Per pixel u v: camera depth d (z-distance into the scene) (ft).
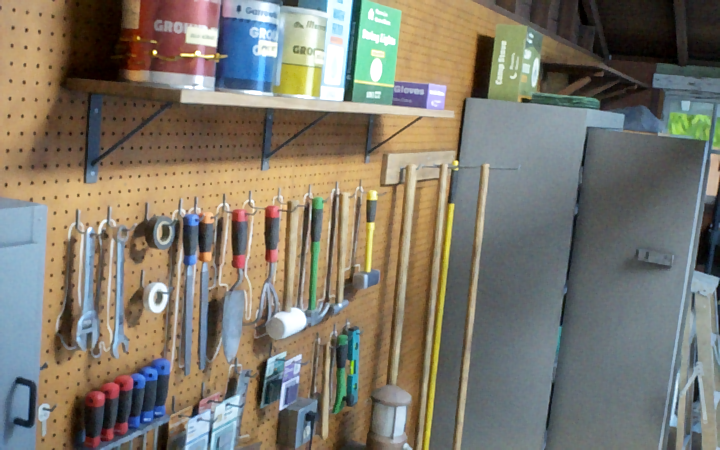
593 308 9.926
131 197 5.081
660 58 18.813
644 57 18.945
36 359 4.134
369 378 8.970
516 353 10.373
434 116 7.447
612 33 18.319
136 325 5.304
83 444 4.958
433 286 9.322
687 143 9.083
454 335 10.675
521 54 10.174
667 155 9.244
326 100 6.035
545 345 10.221
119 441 5.072
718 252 18.440
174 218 5.495
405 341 9.811
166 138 5.299
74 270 4.745
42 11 4.258
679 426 14.048
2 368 3.907
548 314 10.175
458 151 10.538
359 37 6.673
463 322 10.613
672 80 18.463
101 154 4.794
